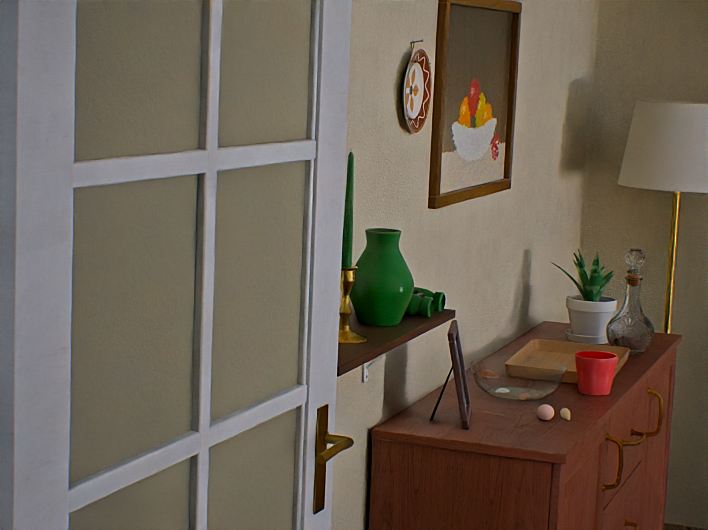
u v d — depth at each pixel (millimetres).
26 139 1718
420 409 3594
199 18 2098
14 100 1698
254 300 2340
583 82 5175
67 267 1820
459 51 3783
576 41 5021
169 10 2020
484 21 3966
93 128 1876
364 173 3239
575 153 5154
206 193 2136
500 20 4109
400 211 3483
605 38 5235
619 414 3869
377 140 3297
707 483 5291
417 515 3384
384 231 3131
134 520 2059
